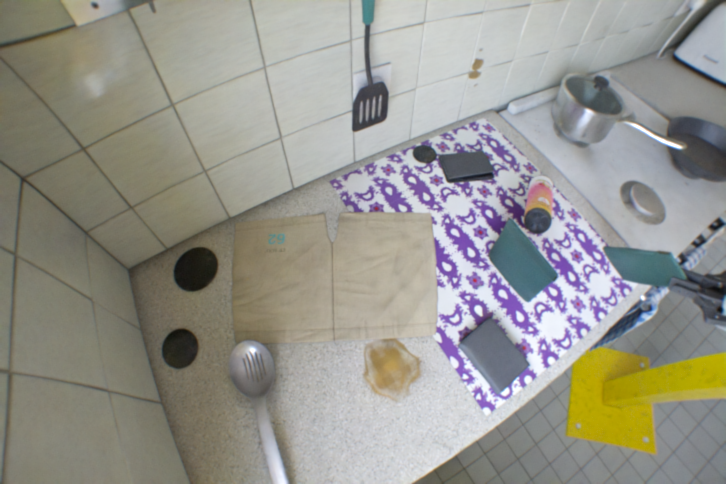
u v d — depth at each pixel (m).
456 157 0.776
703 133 0.814
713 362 0.835
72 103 0.366
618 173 0.799
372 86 0.564
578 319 0.598
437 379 0.556
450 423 0.518
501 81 0.817
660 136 0.692
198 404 0.530
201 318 0.608
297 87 0.554
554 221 0.711
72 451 0.286
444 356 0.575
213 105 0.496
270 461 0.469
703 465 1.156
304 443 0.504
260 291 0.634
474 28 0.630
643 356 1.384
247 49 0.453
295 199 0.742
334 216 0.719
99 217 0.521
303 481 0.474
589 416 1.267
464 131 0.847
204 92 0.471
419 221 0.707
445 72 0.698
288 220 0.713
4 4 0.273
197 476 0.469
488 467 1.204
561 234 0.694
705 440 1.201
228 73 0.468
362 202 0.735
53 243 0.412
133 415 0.421
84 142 0.413
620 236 0.704
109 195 0.503
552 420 1.282
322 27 0.485
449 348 0.581
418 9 0.536
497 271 0.653
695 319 1.476
